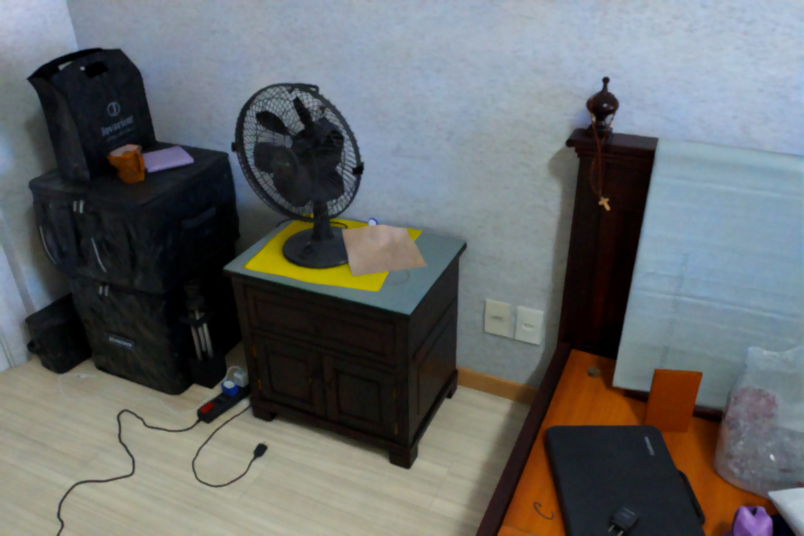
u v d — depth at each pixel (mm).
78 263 2065
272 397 2083
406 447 1921
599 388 1782
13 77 2113
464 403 2198
